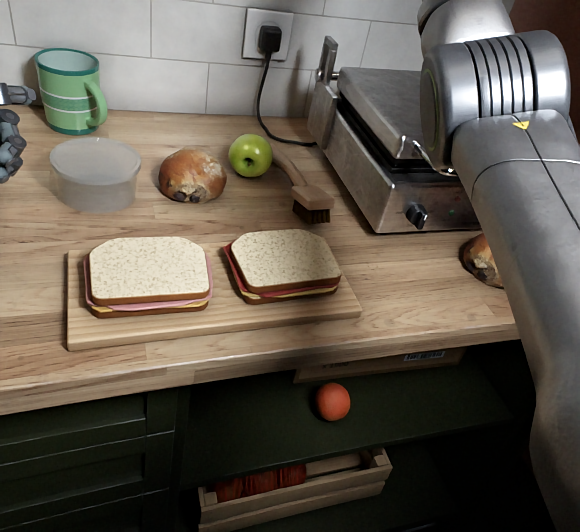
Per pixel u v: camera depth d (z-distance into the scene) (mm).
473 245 826
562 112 435
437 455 1401
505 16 491
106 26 921
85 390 579
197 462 929
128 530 875
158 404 697
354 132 887
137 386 601
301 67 1070
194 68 1007
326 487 1196
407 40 1106
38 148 869
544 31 452
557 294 308
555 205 349
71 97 873
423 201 816
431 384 1156
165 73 997
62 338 599
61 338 599
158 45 963
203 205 835
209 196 829
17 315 613
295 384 1088
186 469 917
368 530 1254
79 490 767
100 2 897
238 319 645
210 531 1149
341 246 821
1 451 658
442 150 455
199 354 615
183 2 933
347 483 1216
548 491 271
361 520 1268
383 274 787
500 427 1175
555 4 1174
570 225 337
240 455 952
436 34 501
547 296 311
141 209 799
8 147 558
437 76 441
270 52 999
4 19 875
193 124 1028
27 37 899
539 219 344
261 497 1131
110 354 594
